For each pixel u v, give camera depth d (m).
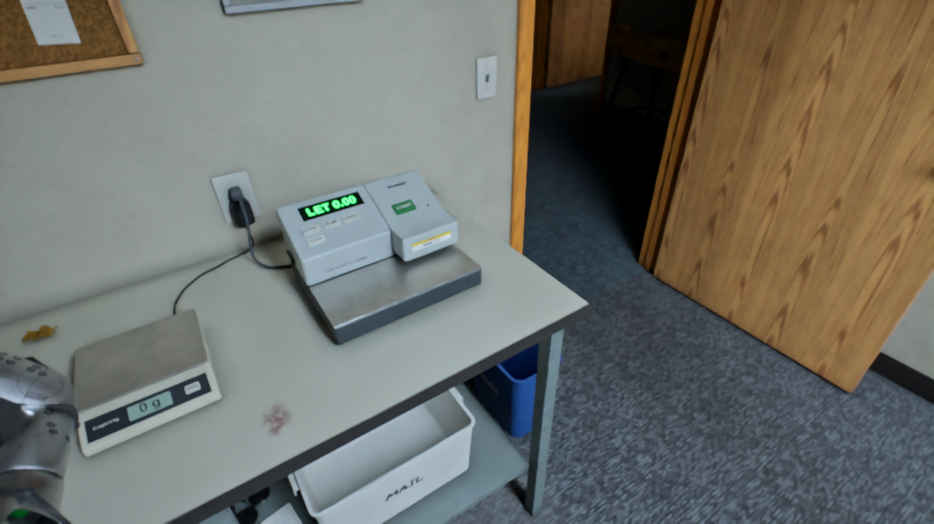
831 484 1.583
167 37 0.929
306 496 1.105
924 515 1.494
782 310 1.984
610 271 2.582
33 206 0.938
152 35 0.915
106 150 0.960
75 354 0.848
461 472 1.366
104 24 0.861
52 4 0.812
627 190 3.354
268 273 1.123
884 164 1.532
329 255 0.980
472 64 1.331
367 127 1.247
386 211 1.059
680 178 2.182
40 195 0.936
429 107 1.320
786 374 1.969
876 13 1.426
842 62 1.535
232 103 1.046
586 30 5.388
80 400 0.763
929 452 1.668
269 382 0.850
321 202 1.037
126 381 0.793
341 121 1.201
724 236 2.094
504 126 1.499
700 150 2.053
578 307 0.993
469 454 1.353
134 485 0.697
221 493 0.684
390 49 1.183
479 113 1.423
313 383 0.845
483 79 1.368
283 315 0.998
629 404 1.868
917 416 1.788
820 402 1.851
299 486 1.125
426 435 1.476
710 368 2.006
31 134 0.886
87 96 0.904
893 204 1.547
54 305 1.040
